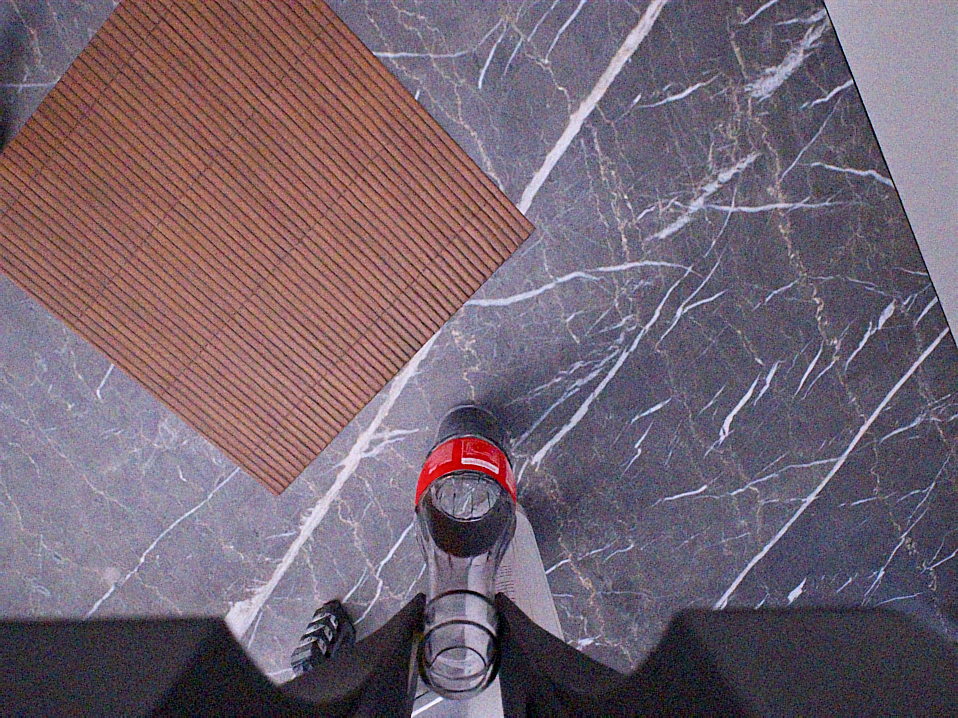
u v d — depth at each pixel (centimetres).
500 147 22.8
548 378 25.2
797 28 22.5
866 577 28.7
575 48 22.1
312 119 21.8
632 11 22.0
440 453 16.3
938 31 18.9
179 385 23.8
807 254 24.6
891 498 27.7
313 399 24.3
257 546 26.2
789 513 27.5
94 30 21.0
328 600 27.1
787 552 28.0
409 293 23.5
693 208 23.9
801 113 23.2
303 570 26.6
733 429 26.3
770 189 23.9
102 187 21.9
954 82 19.4
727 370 25.6
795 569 28.3
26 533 25.4
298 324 23.6
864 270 24.9
